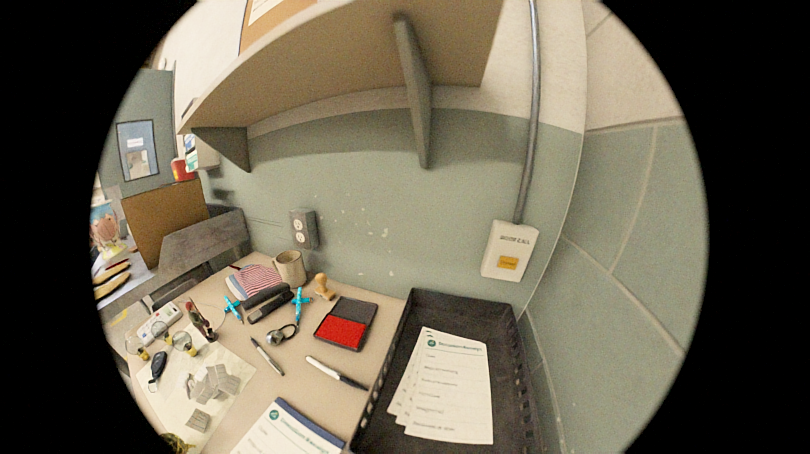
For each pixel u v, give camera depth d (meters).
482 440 0.154
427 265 0.405
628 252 0.114
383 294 0.487
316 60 0.159
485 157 0.279
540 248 0.306
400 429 0.182
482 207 0.317
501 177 0.284
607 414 0.067
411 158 0.321
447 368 0.279
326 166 0.382
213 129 0.307
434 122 0.281
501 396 0.217
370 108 0.302
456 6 0.074
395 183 0.351
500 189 0.292
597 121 0.153
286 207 0.477
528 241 0.279
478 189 0.306
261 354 0.263
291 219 0.434
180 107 0.518
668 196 0.060
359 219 0.412
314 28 0.098
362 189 0.378
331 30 0.106
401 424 0.189
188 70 0.382
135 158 2.443
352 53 0.155
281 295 0.403
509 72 0.201
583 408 0.102
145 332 0.163
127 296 0.159
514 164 0.266
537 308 0.309
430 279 0.418
